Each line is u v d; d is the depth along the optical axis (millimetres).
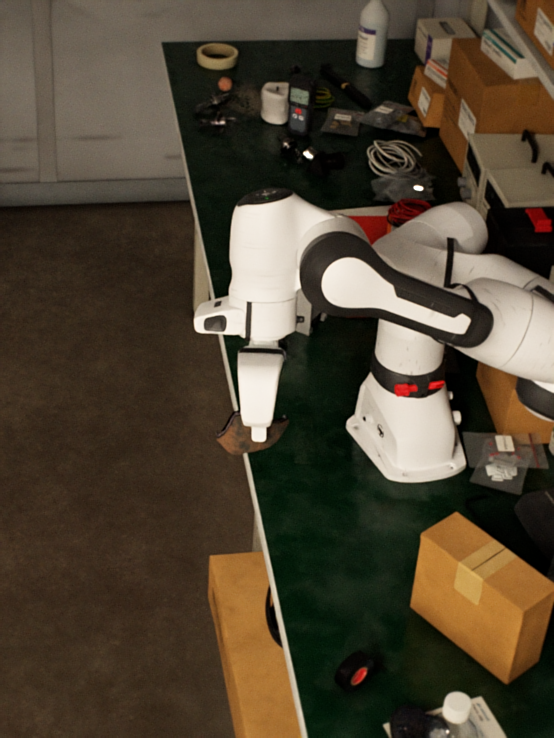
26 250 4199
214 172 3023
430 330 1742
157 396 3685
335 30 4209
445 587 1960
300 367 2493
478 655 1963
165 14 4095
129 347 3846
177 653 2995
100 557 3208
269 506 2204
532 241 2404
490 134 2912
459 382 2484
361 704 1901
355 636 1999
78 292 4041
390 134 3206
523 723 1890
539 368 1829
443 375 2293
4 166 4312
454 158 3116
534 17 2441
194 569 3196
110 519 3309
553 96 2330
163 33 4130
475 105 2951
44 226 4311
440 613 1993
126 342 3864
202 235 2820
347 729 1866
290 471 2272
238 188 2975
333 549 2136
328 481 2258
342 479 2263
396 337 2226
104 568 3181
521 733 1876
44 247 4218
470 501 2239
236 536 3288
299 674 1937
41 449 3492
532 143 2830
